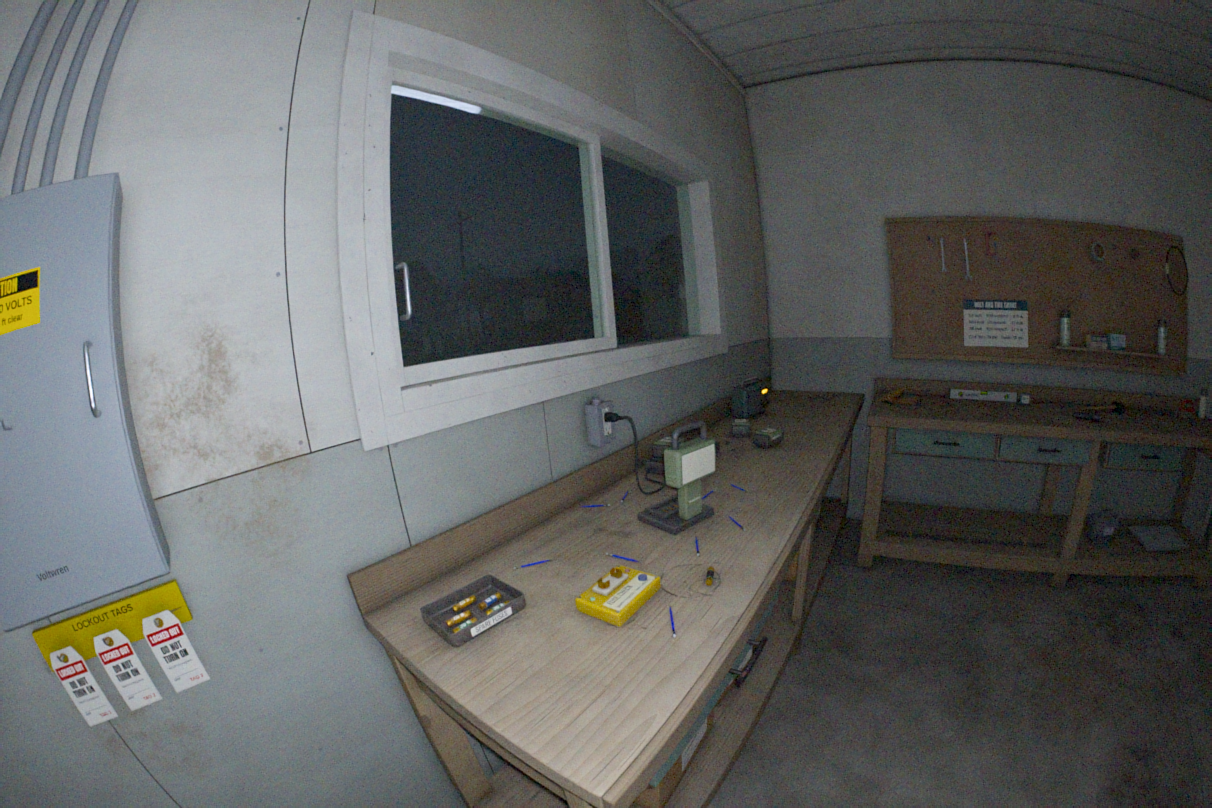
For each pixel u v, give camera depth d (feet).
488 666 2.015
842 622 5.665
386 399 2.590
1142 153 3.038
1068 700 2.666
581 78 3.857
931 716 3.521
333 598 2.307
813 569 6.285
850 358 8.220
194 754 1.301
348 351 2.370
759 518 3.457
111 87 0.784
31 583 0.601
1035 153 4.796
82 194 0.766
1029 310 5.696
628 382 4.850
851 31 5.200
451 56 2.584
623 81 4.451
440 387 2.921
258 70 1.530
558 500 3.927
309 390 2.199
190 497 1.611
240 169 1.646
